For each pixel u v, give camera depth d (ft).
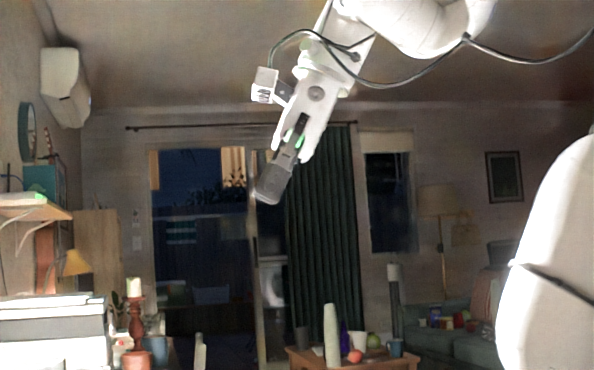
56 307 5.155
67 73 11.025
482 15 2.289
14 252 8.165
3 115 7.847
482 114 21.451
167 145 19.043
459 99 20.791
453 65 16.623
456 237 20.316
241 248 30.228
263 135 19.639
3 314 5.030
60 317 5.148
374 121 20.520
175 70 15.322
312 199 19.492
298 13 12.201
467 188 21.002
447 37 2.535
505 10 12.660
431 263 20.394
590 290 1.387
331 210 19.444
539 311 1.471
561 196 1.449
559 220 1.446
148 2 11.047
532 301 1.489
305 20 12.612
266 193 2.568
